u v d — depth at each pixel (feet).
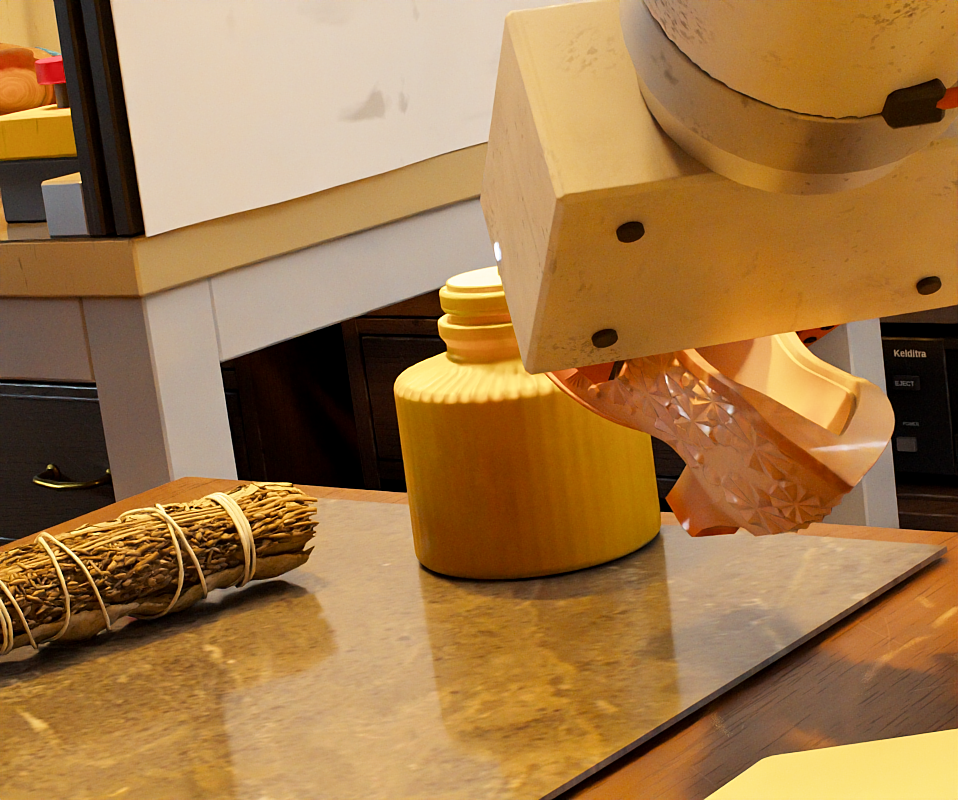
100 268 3.623
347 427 7.643
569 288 1.735
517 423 2.305
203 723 2.047
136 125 3.518
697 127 1.584
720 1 1.464
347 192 3.932
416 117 4.028
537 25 1.692
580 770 1.825
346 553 2.523
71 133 3.815
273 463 7.386
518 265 1.801
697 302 1.799
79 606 2.284
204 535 2.363
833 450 1.827
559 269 1.707
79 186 3.615
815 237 1.749
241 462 7.416
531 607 2.251
